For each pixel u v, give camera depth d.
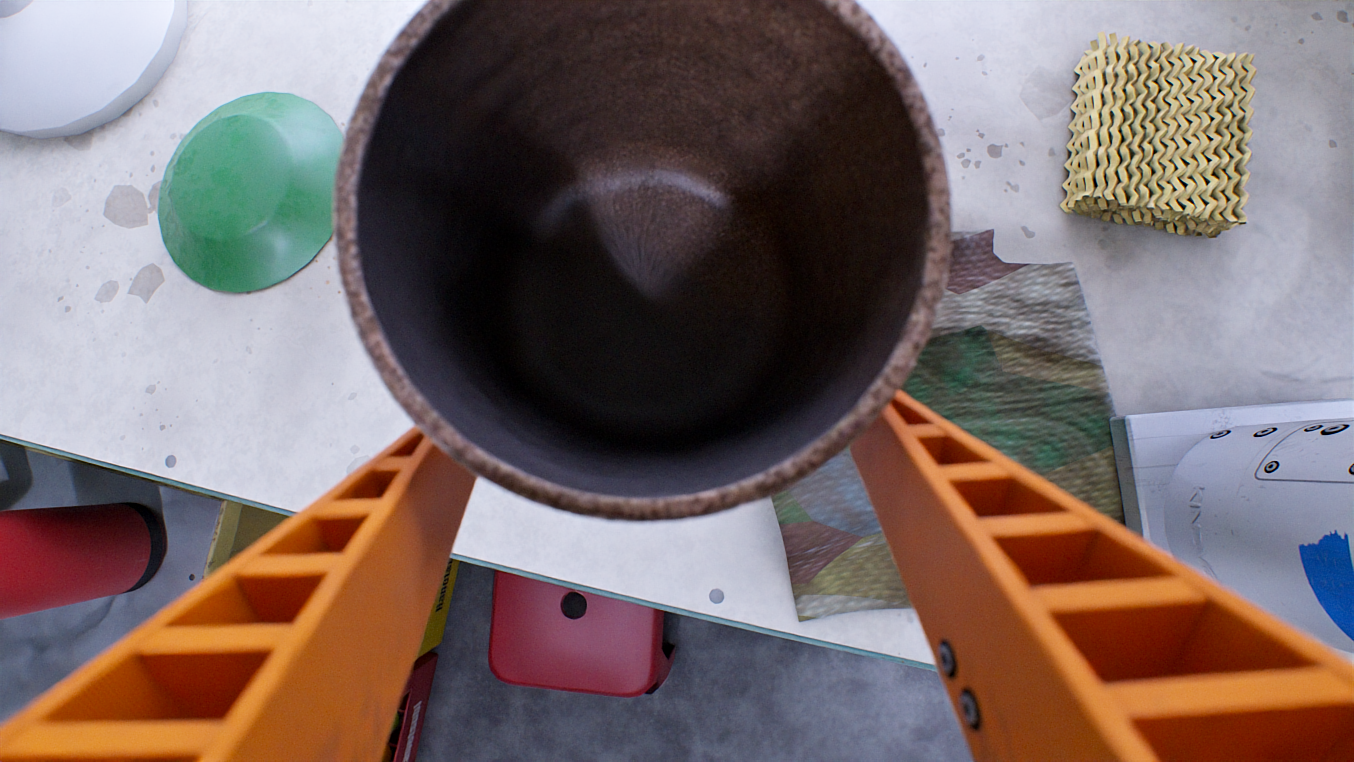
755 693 1.150
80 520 0.437
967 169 0.318
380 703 0.068
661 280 0.144
